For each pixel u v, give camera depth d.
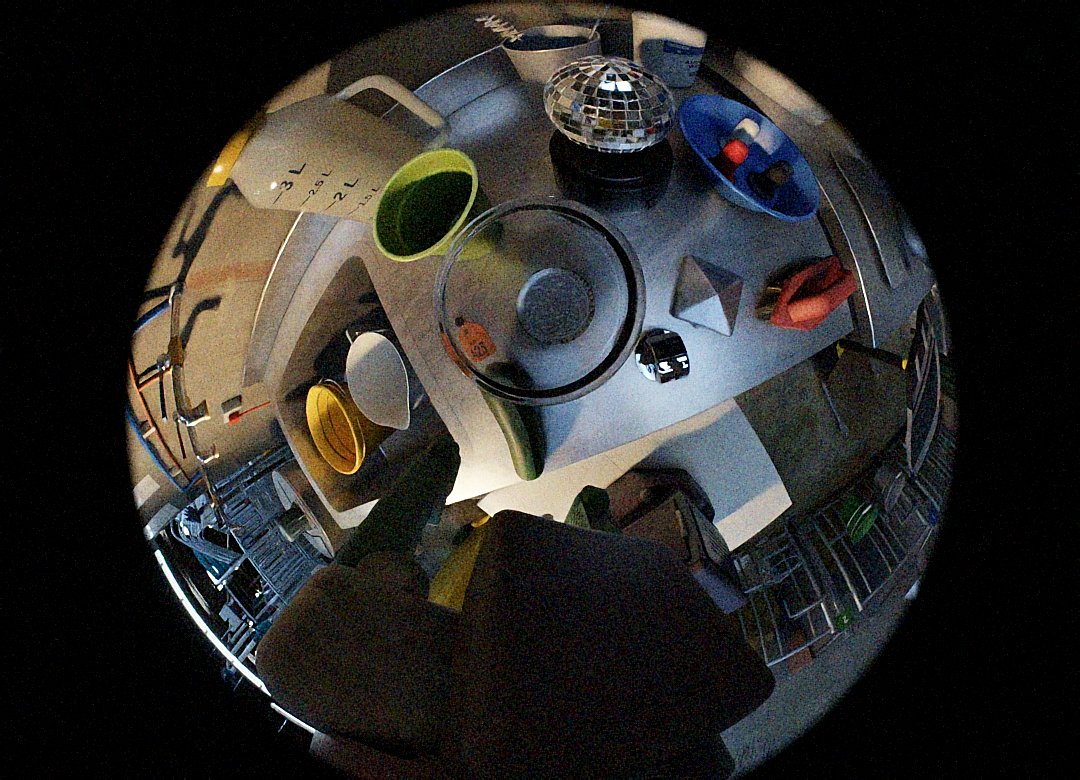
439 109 0.163
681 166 0.174
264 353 0.413
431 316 0.307
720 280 0.202
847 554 0.917
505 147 0.205
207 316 0.151
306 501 0.732
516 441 0.292
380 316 0.583
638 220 0.217
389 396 0.567
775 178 0.109
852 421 0.820
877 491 0.538
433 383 0.339
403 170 0.145
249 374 0.408
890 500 0.422
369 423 0.571
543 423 0.325
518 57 0.065
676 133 0.152
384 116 0.126
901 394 0.524
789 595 1.062
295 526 0.663
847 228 0.096
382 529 0.060
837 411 0.800
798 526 1.032
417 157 0.137
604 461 0.419
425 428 0.746
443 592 0.965
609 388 0.291
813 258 0.160
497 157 0.213
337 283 0.341
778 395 0.962
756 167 0.135
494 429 0.343
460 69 0.092
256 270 0.210
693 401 0.273
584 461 0.427
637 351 0.268
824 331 0.189
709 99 0.076
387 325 0.553
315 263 0.316
